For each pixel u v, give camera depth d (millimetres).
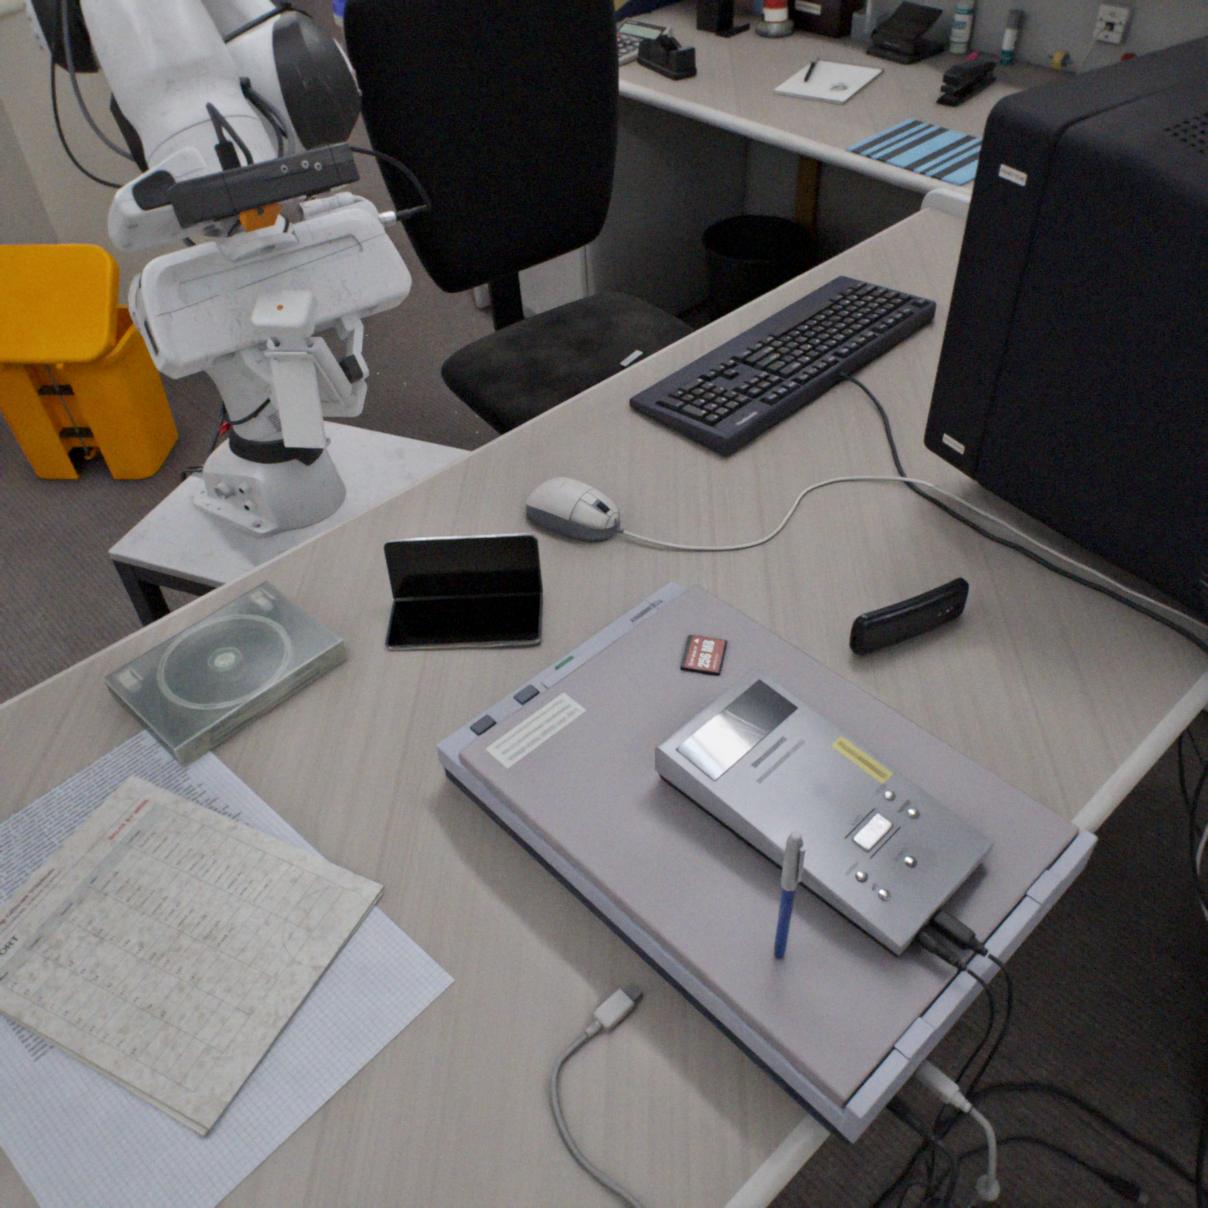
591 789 887
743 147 2848
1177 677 1040
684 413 1357
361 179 3797
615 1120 762
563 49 1817
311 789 983
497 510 1268
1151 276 932
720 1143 748
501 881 906
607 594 1156
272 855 926
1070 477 1076
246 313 779
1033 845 832
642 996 828
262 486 1493
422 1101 777
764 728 872
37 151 2541
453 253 1859
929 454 1314
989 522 1217
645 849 843
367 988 840
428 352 2922
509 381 1877
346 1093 783
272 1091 785
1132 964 1581
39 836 957
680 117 2638
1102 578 1144
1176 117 925
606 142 1935
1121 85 971
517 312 2130
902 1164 1396
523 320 2051
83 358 2280
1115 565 1157
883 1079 709
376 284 828
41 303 2296
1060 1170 1383
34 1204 737
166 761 1013
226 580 1471
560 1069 790
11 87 2442
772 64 2283
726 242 2837
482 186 1846
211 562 1499
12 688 2074
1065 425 1052
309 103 848
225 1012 825
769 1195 731
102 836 947
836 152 1938
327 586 1183
